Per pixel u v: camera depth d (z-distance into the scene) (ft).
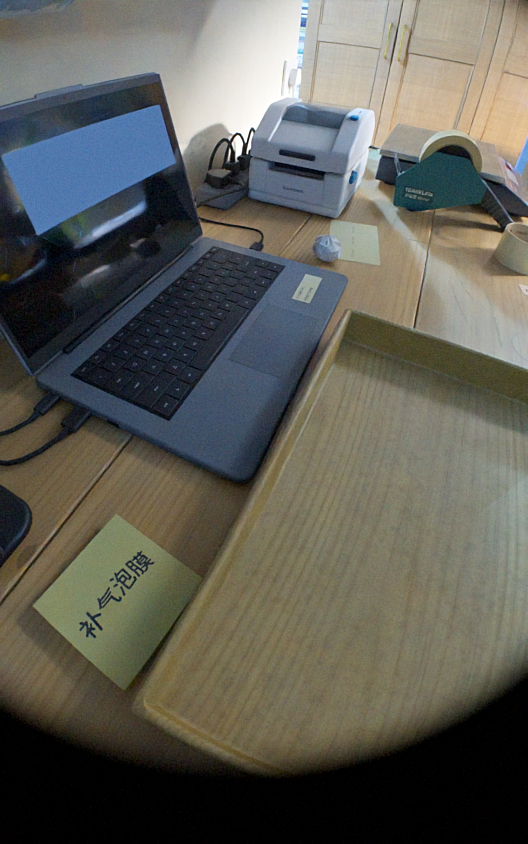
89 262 1.284
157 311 1.411
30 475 0.954
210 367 1.213
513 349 1.405
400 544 0.850
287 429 0.927
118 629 0.690
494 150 2.751
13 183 1.018
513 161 5.797
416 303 1.596
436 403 1.170
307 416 1.112
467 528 0.877
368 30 5.587
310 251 1.879
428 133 2.950
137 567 0.781
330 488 0.952
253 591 0.770
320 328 1.381
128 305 1.431
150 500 0.928
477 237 2.112
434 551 0.837
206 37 1.995
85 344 1.265
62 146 1.137
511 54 4.939
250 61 2.526
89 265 1.286
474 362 1.184
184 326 1.355
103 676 0.649
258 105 2.872
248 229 2.024
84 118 1.194
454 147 2.025
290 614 0.738
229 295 1.500
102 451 1.021
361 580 0.790
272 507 0.910
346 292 1.630
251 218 2.125
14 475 0.950
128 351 1.245
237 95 2.531
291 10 2.814
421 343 1.238
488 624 0.713
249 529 0.848
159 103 1.490
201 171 2.445
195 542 0.859
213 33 2.038
